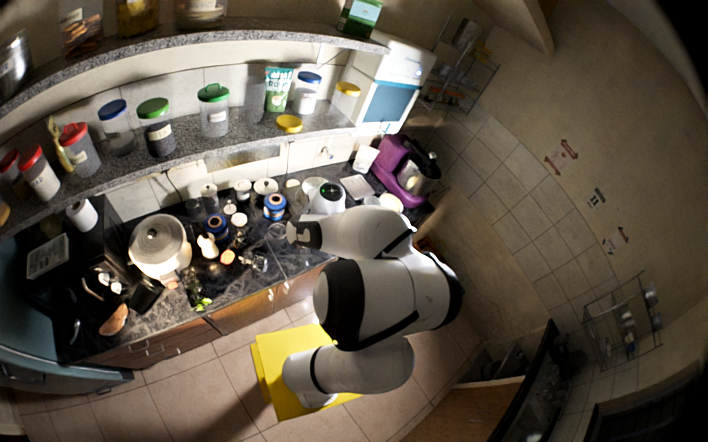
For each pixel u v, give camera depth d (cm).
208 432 103.6
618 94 51.0
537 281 137.9
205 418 108.9
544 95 96.5
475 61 125.5
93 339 56.0
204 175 100.0
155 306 74.5
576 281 108.6
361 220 34.5
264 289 93.7
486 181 156.6
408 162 130.9
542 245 129.7
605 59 47.6
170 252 72.4
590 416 53.4
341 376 31.9
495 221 159.8
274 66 75.2
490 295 180.3
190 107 69.8
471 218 179.0
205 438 100.2
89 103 41.9
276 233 109.7
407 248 33.3
